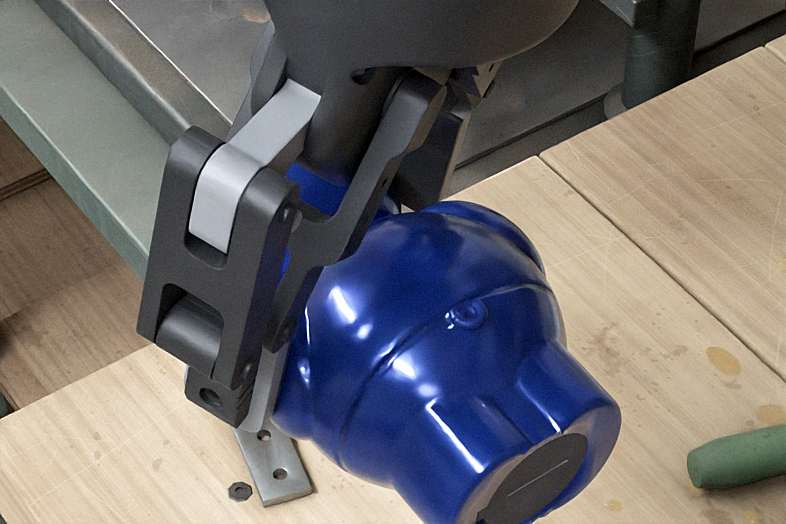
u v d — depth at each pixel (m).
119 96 1.071
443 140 0.488
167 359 0.779
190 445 0.749
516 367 0.449
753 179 0.847
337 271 0.457
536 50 1.044
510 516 0.459
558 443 0.448
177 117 1.018
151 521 0.725
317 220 0.416
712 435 0.750
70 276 1.768
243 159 0.372
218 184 0.371
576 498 0.731
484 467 0.434
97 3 1.082
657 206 0.835
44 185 1.849
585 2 1.073
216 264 0.387
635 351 0.780
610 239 0.822
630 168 0.851
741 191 0.842
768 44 0.910
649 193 0.841
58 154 1.043
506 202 0.837
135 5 1.074
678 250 0.817
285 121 0.383
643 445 0.747
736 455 0.720
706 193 0.841
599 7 1.070
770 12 1.068
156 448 0.748
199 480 0.738
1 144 1.862
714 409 0.759
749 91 0.886
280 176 0.372
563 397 0.445
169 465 0.743
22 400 1.540
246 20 1.063
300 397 0.456
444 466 0.439
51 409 0.762
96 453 0.747
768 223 0.828
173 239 0.387
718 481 0.721
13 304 1.746
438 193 0.502
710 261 0.813
